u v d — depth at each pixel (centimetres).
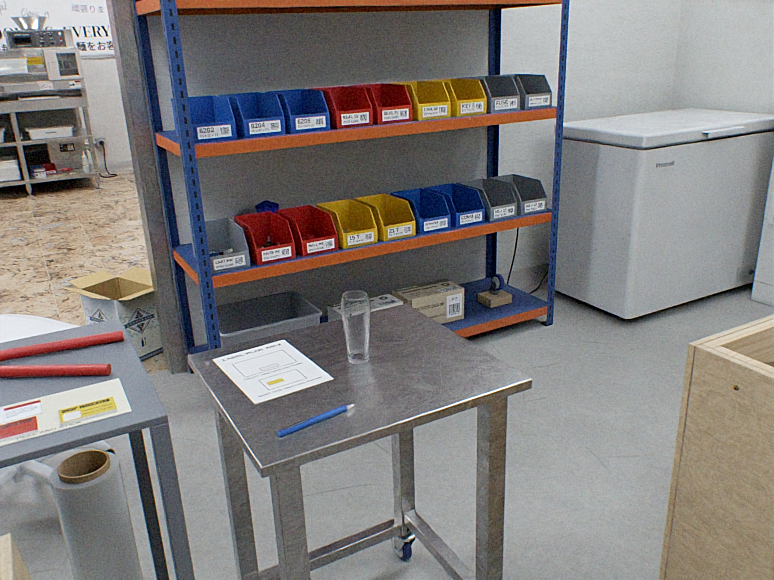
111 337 112.4
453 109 257.5
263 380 122.4
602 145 294.3
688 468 113.5
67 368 101.3
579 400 245.7
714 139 297.1
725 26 336.2
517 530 182.6
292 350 133.9
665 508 188.8
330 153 283.5
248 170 268.7
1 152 685.5
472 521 186.7
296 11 259.0
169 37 198.3
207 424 239.4
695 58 354.0
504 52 310.7
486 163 323.7
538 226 351.1
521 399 247.9
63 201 602.6
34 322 208.8
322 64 270.9
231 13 247.9
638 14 342.9
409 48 287.2
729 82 340.2
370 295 286.0
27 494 205.3
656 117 324.8
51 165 662.4
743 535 106.5
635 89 356.6
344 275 303.6
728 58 338.1
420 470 209.5
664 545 121.8
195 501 199.2
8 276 406.1
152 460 219.8
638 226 288.1
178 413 247.3
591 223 309.2
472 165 320.1
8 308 355.3
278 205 268.4
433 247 322.8
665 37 356.3
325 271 298.3
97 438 86.7
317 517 190.6
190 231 264.5
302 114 251.4
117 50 236.7
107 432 87.1
